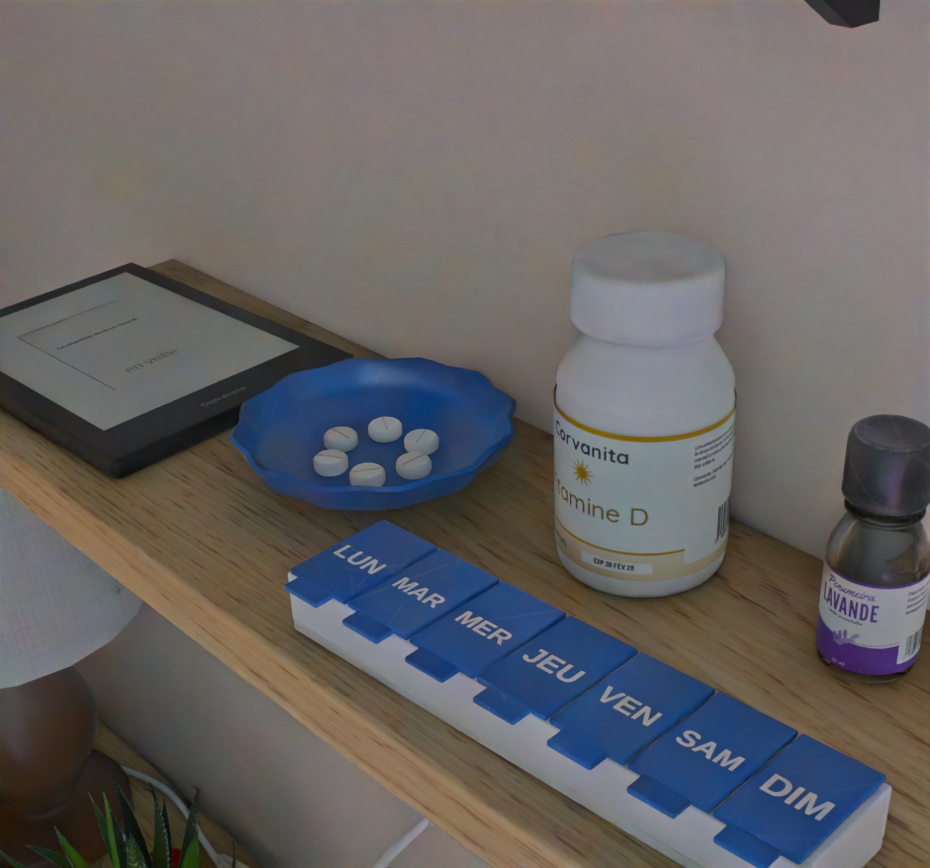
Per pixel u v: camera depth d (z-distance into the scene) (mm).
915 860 333
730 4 401
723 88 414
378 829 745
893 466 360
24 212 809
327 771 765
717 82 415
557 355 510
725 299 442
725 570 443
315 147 575
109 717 997
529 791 360
